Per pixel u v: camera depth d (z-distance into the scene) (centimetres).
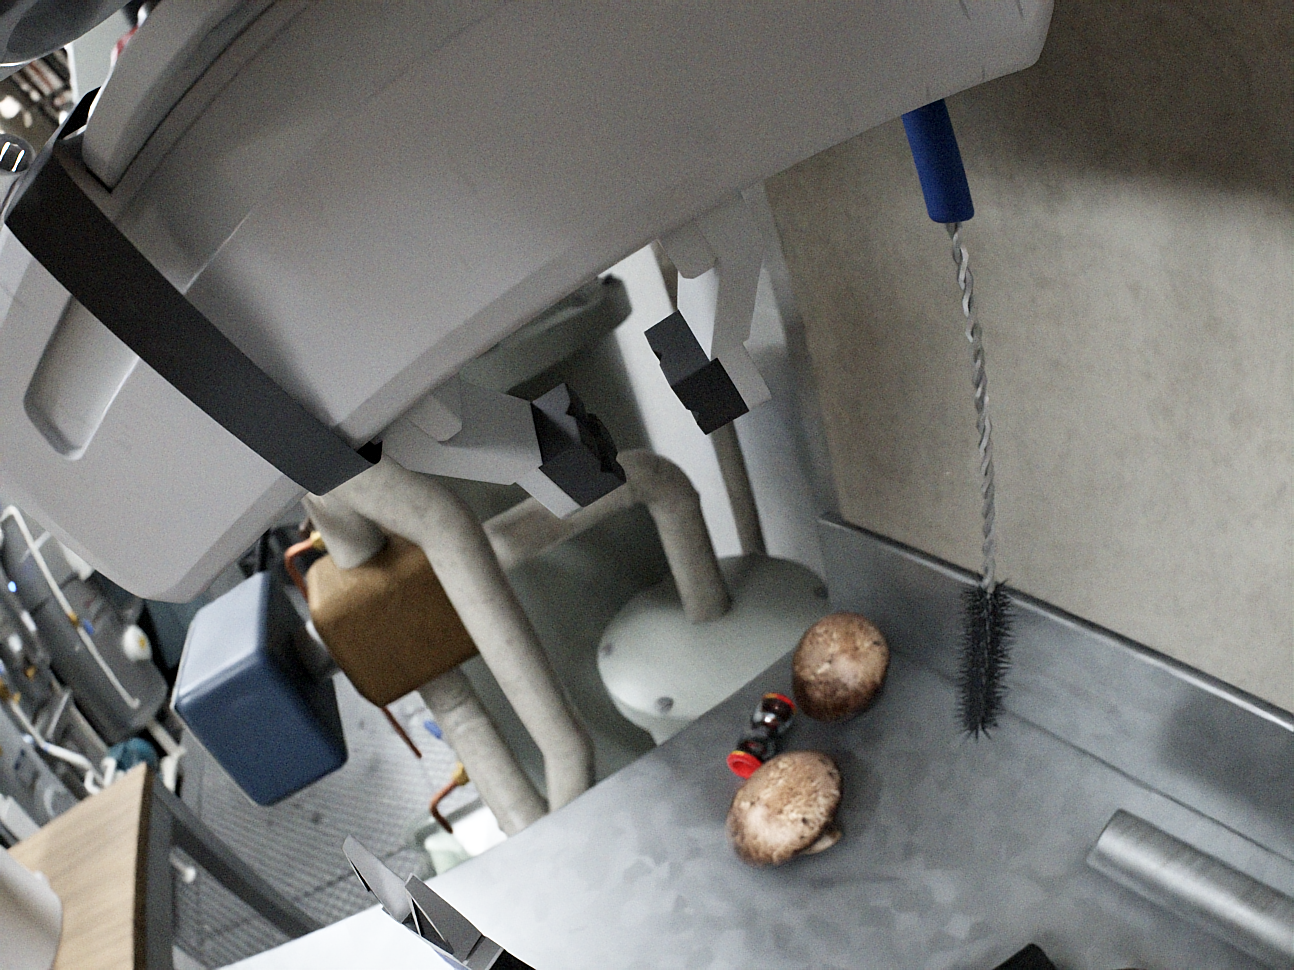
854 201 17.7
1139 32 6.5
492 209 6.7
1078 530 15.9
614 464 12.3
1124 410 12.8
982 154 12.7
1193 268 8.9
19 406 5.7
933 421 19.8
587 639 58.5
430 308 7.4
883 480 23.6
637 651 46.9
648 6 5.1
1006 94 10.9
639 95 6.0
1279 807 9.1
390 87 5.2
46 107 77.9
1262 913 6.9
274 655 27.2
